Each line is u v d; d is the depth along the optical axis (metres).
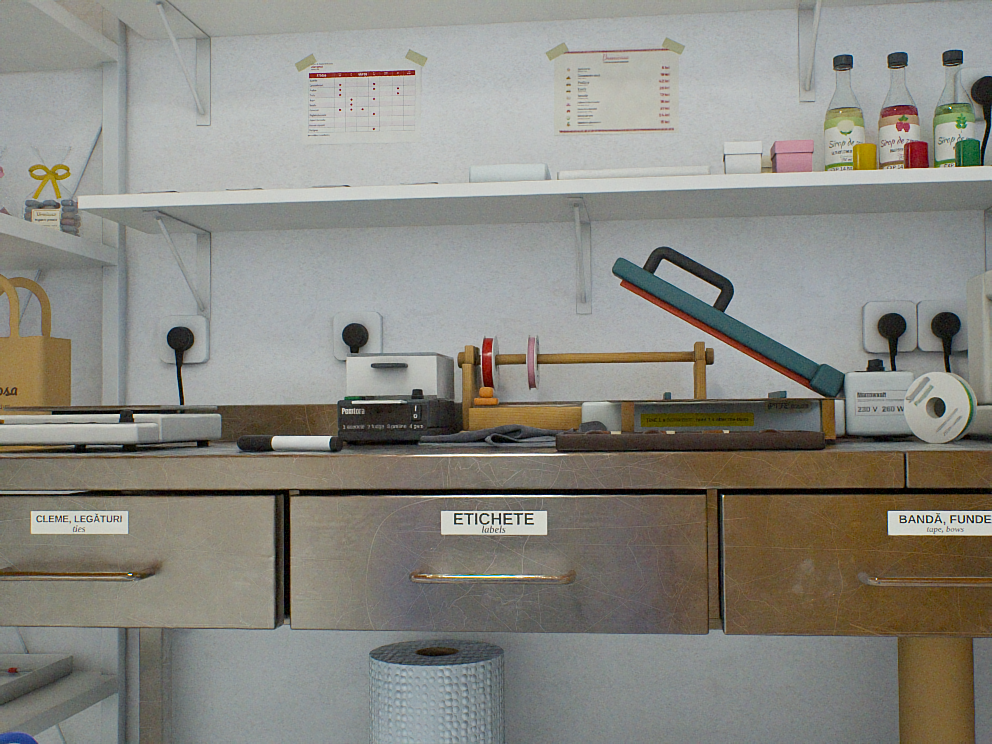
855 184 1.647
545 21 1.957
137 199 1.767
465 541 1.243
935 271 1.872
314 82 1.998
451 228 1.964
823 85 1.901
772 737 1.879
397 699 1.687
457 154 1.967
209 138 2.018
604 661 1.913
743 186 1.664
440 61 1.975
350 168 1.988
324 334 1.984
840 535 1.198
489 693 1.711
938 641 1.634
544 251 1.945
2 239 1.684
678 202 1.773
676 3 1.879
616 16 1.938
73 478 1.293
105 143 1.992
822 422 1.441
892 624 1.190
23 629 2.029
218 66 2.020
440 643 1.839
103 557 1.288
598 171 1.724
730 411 1.607
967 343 1.844
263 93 2.009
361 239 1.982
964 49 1.877
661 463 1.219
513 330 1.947
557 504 1.233
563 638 1.922
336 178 1.990
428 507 1.248
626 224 1.931
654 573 1.219
